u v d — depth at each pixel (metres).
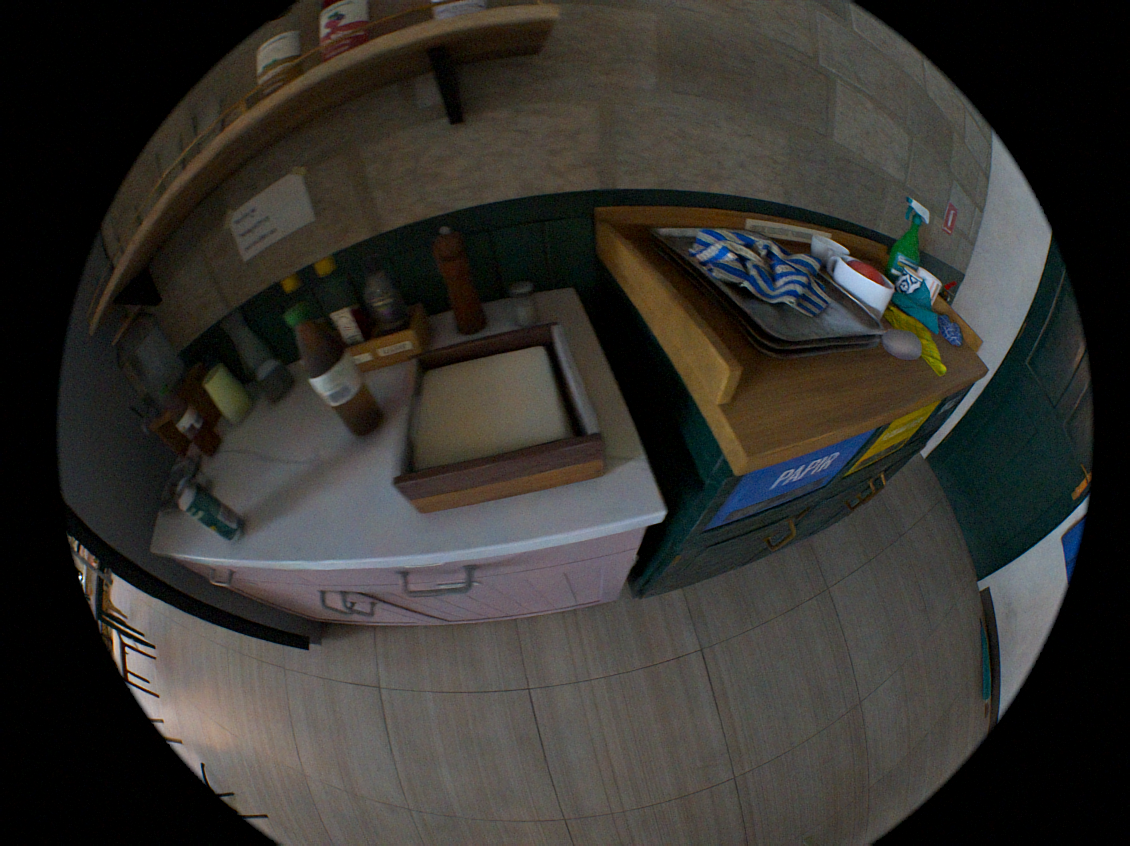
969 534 0.802
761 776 0.514
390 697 0.798
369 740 0.649
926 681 0.480
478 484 0.318
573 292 0.620
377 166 0.353
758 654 0.859
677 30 0.209
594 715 0.793
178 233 0.199
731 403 0.287
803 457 0.331
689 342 0.311
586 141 0.406
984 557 0.637
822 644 0.817
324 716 0.671
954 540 0.872
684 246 0.471
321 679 0.786
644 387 0.518
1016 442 0.483
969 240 0.477
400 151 0.346
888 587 0.875
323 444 0.416
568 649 0.955
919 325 0.375
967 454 0.872
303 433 0.434
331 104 0.201
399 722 0.732
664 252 0.479
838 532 1.097
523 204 0.481
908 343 0.298
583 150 0.420
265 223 0.328
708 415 0.306
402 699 0.800
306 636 0.821
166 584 0.272
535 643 0.972
